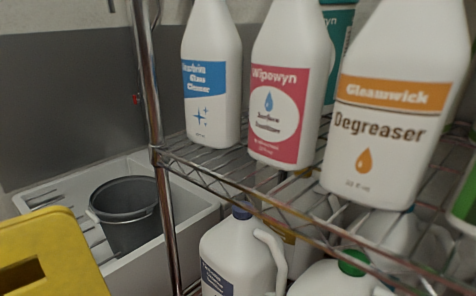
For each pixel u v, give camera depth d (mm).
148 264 809
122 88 1234
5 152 1021
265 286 571
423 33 223
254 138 400
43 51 991
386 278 261
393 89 246
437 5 216
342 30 506
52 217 337
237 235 538
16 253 324
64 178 1171
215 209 937
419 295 245
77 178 1196
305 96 326
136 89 1281
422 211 631
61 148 1149
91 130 1207
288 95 333
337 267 435
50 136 1105
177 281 658
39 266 397
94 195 1036
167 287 912
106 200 1095
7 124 995
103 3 1068
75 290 365
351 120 281
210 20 374
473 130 426
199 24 384
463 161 546
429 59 225
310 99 330
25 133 1043
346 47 533
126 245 995
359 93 266
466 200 254
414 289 250
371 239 557
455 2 214
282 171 386
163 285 893
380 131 266
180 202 1119
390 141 264
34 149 1082
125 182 1127
